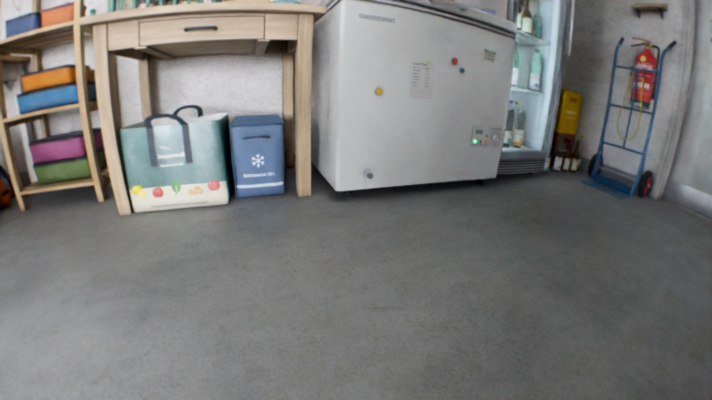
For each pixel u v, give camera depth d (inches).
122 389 13.54
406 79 42.26
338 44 37.43
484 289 26.67
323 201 46.05
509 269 29.84
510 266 30.39
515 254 32.82
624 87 61.33
